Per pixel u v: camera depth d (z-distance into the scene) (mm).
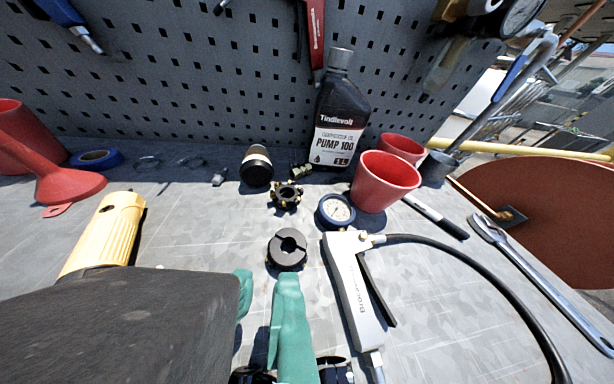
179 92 285
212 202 246
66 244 173
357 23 245
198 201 243
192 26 224
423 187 370
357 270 177
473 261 226
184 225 211
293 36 247
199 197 249
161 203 231
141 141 340
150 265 170
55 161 250
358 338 136
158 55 243
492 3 168
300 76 291
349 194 310
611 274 258
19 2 177
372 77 308
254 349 136
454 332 166
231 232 213
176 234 200
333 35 266
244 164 245
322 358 132
